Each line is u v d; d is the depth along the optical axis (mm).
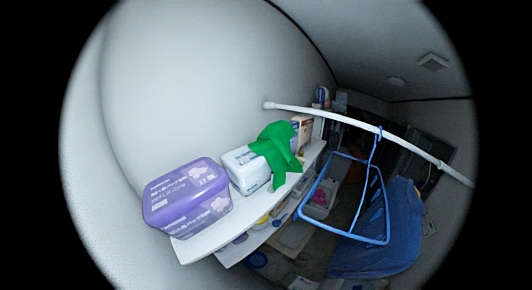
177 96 159
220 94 250
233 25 153
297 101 583
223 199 177
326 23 232
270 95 402
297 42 403
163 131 155
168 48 75
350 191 1882
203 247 104
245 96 317
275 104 362
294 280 332
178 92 157
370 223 255
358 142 3013
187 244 94
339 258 254
